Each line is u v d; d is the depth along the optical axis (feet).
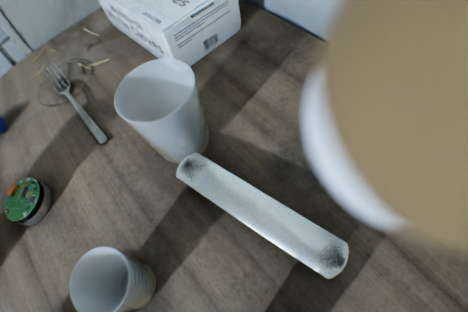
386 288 0.634
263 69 1.062
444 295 0.601
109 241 0.781
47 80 1.220
